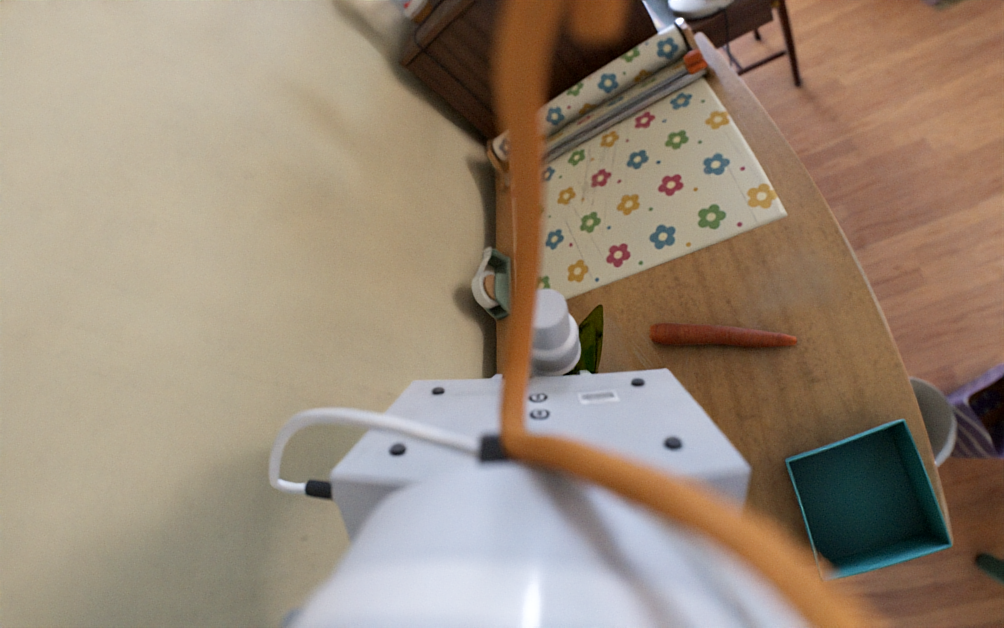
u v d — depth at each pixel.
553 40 0.657
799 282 0.349
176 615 0.204
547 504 0.056
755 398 0.342
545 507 0.055
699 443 0.103
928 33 0.758
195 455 0.275
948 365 0.586
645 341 0.457
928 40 0.757
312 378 0.402
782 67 1.163
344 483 0.104
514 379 0.087
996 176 0.572
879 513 0.220
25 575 0.130
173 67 0.347
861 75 0.926
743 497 0.088
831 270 0.327
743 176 0.436
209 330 0.325
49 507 0.164
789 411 0.314
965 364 0.556
